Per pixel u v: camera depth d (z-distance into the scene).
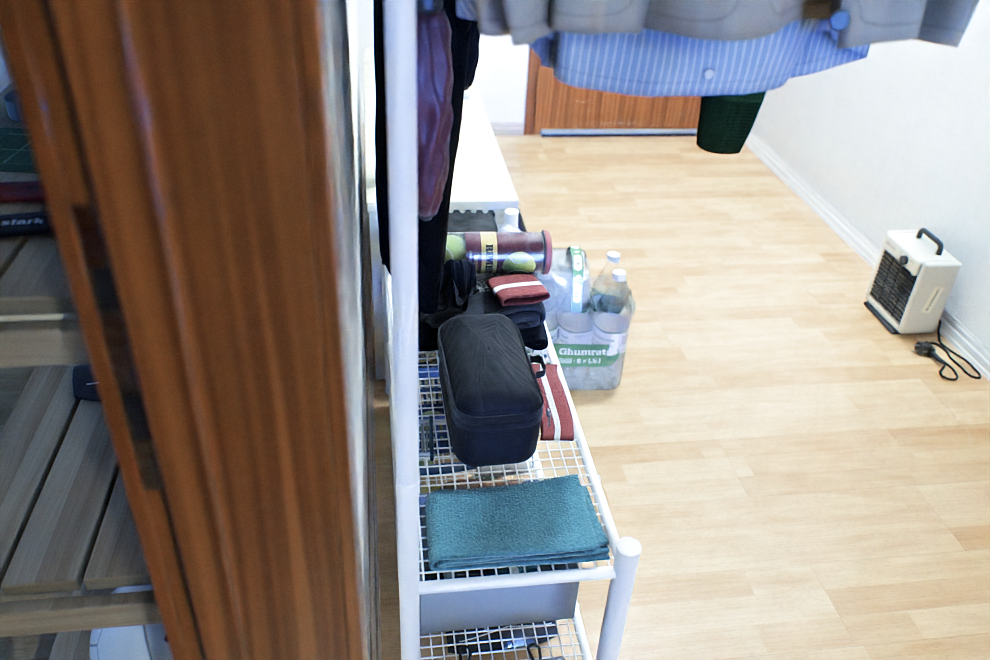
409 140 0.705
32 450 1.131
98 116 0.392
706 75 0.811
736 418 2.058
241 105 0.409
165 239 0.434
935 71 2.438
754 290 2.589
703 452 1.947
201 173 0.425
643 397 2.110
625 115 3.612
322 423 0.526
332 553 0.593
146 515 0.549
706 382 2.176
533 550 1.062
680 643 1.510
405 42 0.659
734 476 1.884
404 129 0.698
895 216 2.651
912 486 1.885
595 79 0.813
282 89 0.407
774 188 3.263
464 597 1.280
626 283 2.587
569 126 3.604
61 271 0.793
